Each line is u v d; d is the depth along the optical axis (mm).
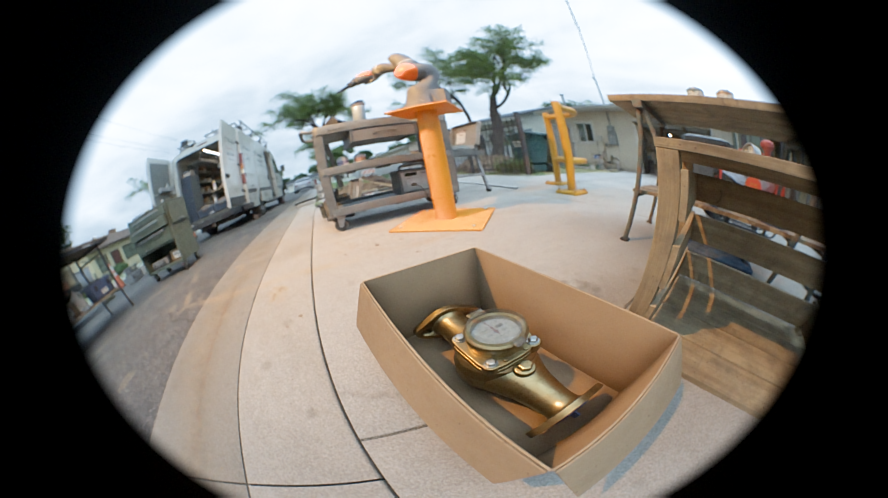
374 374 388
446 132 1459
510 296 442
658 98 332
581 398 189
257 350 441
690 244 602
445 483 124
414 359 221
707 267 338
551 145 2252
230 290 830
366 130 1234
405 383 239
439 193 1280
